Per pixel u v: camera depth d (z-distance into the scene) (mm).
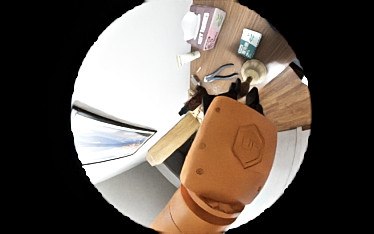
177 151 4592
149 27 87
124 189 428
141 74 197
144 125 445
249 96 98
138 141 502
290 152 259
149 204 496
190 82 466
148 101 329
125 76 152
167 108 543
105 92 120
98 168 176
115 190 301
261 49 78
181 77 388
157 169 1552
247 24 54
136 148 553
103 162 205
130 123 313
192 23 90
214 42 146
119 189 363
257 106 73
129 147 432
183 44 211
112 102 162
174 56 238
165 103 471
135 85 208
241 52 114
